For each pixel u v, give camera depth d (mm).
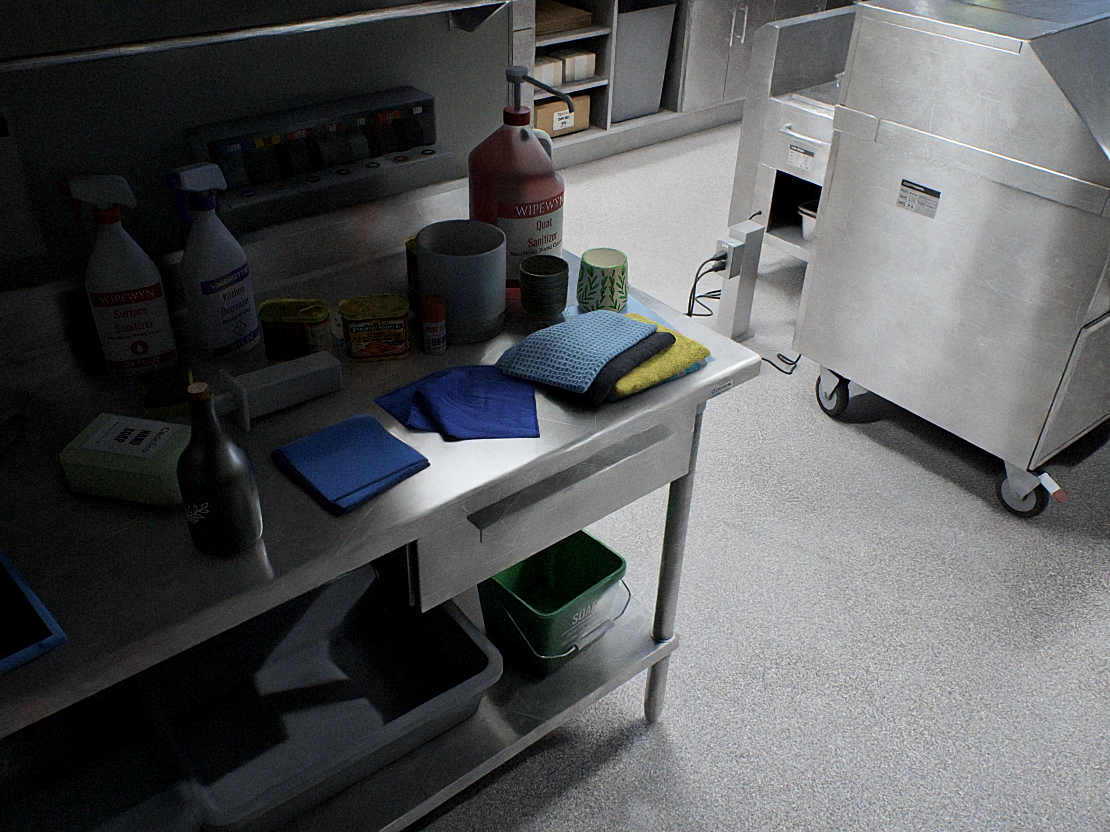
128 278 1390
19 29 1334
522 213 1611
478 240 1612
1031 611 2375
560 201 1651
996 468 2835
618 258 1666
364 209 1762
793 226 3602
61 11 1355
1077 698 2166
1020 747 2056
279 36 1556
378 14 1374
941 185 2441
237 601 1107
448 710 1694
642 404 1445
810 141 3193
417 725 1613
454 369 1503
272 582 1130
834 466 2821
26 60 1133
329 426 1343
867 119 2533
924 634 2303
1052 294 2320
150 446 1213
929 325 2600
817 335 2902
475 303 1536
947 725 2094
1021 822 1916
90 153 1459
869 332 2755
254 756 1688
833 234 2737
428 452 1336
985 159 2331
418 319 1634
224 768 1668
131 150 1493
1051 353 2370
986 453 2894
